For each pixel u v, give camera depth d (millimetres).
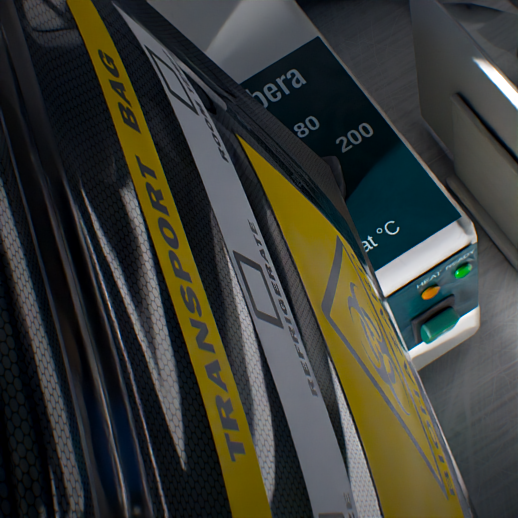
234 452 83
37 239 67
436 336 433
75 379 63
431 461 160
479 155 490
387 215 403
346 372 129
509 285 520
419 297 411
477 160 498
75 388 63
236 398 89
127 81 103
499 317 513
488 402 495
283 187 152
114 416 65
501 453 483
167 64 126
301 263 135
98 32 104
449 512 159
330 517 99
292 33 454
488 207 526
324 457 104
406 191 406
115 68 102
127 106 99
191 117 119
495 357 504
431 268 396
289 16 459
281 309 114
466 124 481
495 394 496
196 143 115
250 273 110
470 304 453
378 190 409
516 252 521
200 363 85
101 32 105
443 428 494
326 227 172
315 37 450
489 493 476
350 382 129
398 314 413
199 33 465
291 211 146
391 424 141
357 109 429
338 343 133
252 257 113
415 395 174
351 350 138
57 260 67
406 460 141
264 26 459
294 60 447
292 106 436
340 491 105
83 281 70
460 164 529
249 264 111
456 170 543
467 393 499
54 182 73
